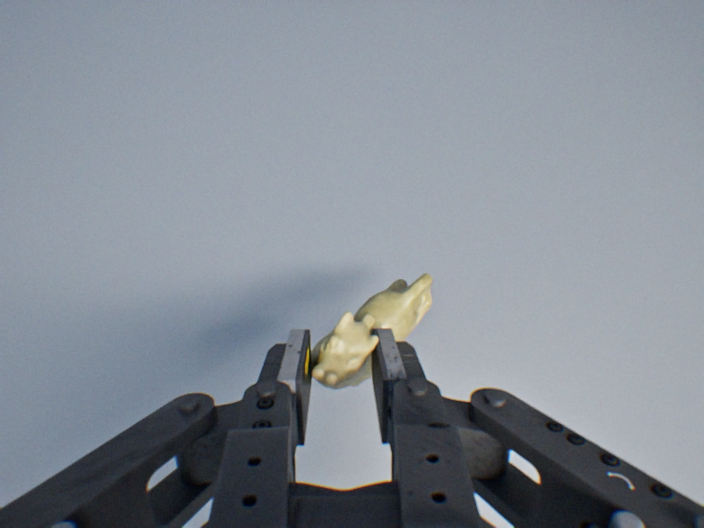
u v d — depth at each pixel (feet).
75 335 0.895
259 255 0.981
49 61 1.185
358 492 0.228
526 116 1.164
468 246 1.010
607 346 0.933
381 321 0.501
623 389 0.898
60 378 0.860
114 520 0.224
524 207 1.055
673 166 1.131
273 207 1.027
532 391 0.891
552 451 0.245
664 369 0.916
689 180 1.117
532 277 0.987
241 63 1.193
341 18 1.277
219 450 0.299
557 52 1.270
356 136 1.112
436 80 1.197
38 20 1.255
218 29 1.243
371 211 1.033
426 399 0.310
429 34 1.267
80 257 0.961
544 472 0.244
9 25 1.247
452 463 0.219
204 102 1.137
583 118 1.174
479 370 0.905
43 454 0.801
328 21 1.270
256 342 0.909
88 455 0.244
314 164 1.075
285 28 1.252
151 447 0.255
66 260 0.957
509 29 1.296
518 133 1.140
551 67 1.243
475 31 1.283
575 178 1.096
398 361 0.377
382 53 1.227
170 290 0.942
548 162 1.110
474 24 1.295
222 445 0.299
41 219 0.993
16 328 0.893
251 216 1.016
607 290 0.983
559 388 0.895
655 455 0.845
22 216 0.994
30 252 0.961
